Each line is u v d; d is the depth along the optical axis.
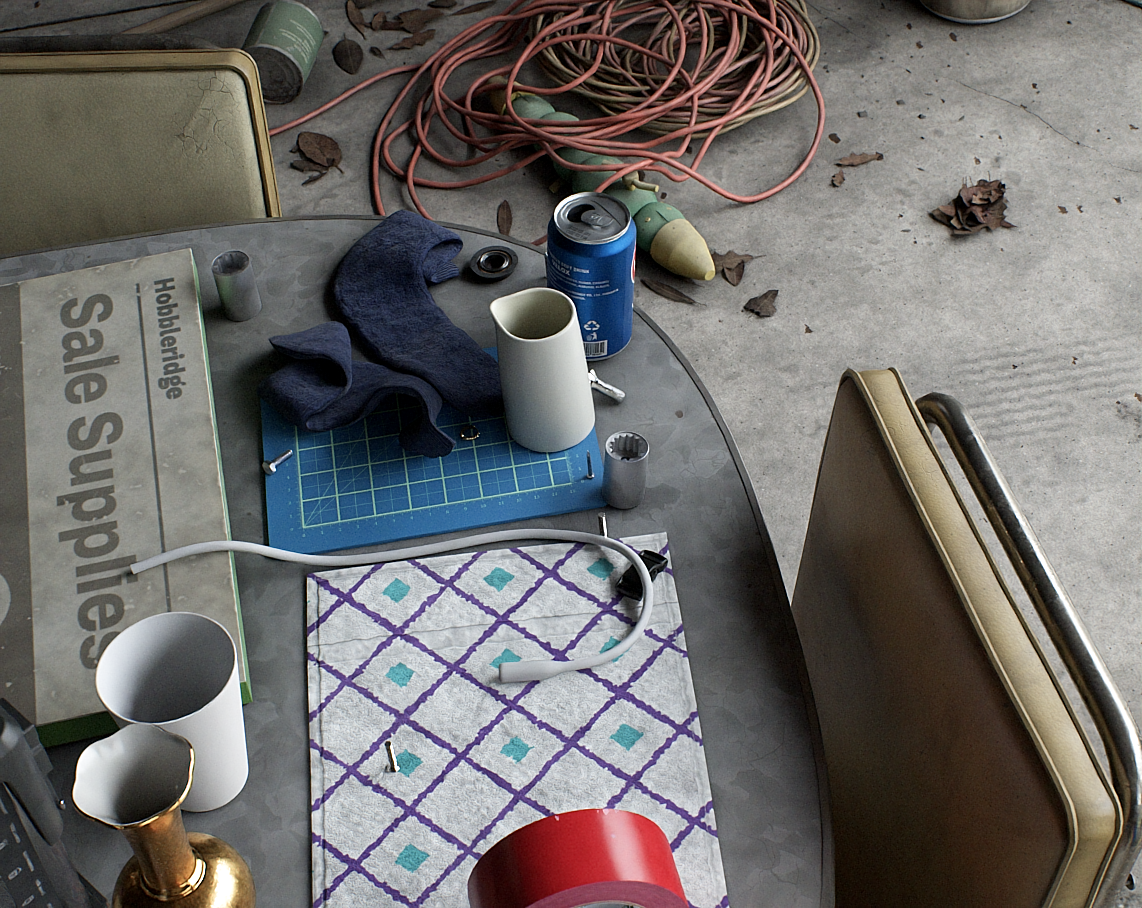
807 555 1.524
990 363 2.628
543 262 1.670
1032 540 1.309
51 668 1.384
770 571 1.435
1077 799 1.177
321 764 1.349
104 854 1.317
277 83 3.082
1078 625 1.262
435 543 1.467
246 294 1.633
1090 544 2.416
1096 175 2.860
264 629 1.433
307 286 1.671
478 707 1.371
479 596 1.435
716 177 2.916
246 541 1.489
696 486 1.493
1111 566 2.391
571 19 3.024
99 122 1.741
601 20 3.109
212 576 1.429
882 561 1.370
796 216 2.847
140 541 1.456
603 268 1.511
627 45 2.991
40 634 1.405
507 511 1.486
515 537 1.468
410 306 1.635
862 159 2.917
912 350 2.654
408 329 1.617
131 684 1.311
